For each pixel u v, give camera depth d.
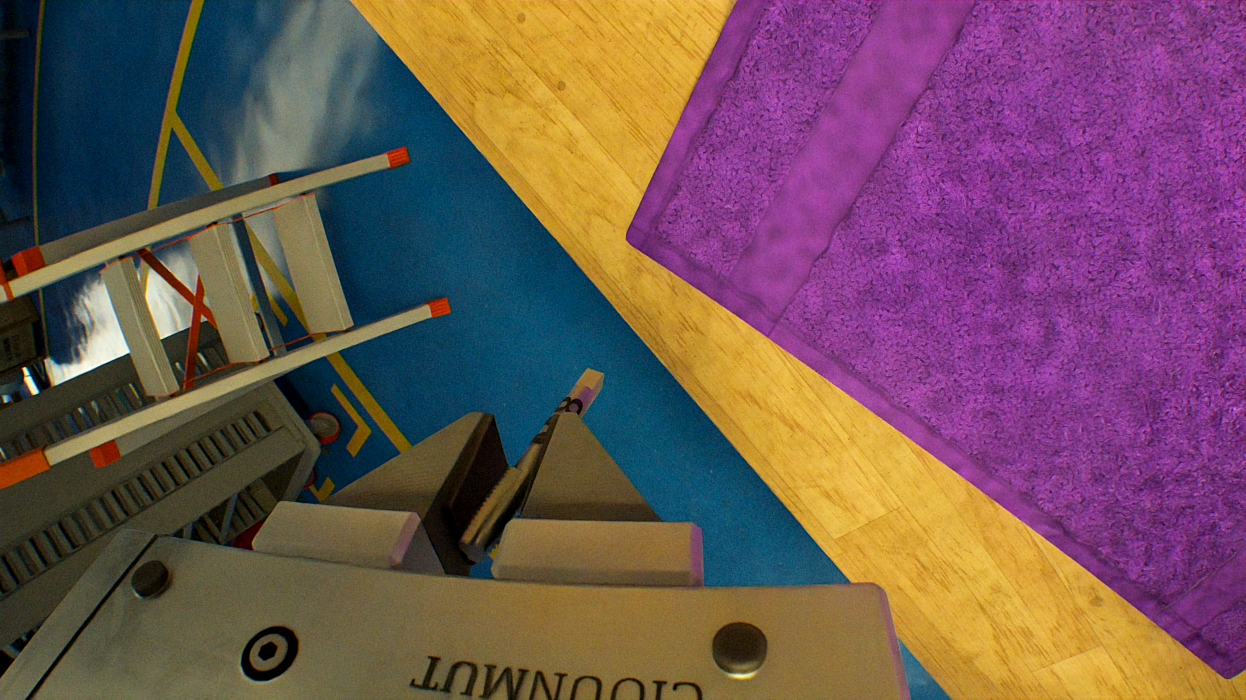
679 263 0.261
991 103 0.186
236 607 0.067
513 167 0.281
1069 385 0.209
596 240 0.277
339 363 1.895
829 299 0.239
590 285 1.364
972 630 0.272
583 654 0.062
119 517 1.308
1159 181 0.169
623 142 0.253
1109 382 0.201
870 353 0.240
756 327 0.257
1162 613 0.220
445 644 0.063
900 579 0.279
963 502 0.250
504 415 1.640
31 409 1.240
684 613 0.066
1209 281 0.171
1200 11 0.141
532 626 0.065
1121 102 0.165
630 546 0.084
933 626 0.281
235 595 0.068
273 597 0.069
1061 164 0.183
